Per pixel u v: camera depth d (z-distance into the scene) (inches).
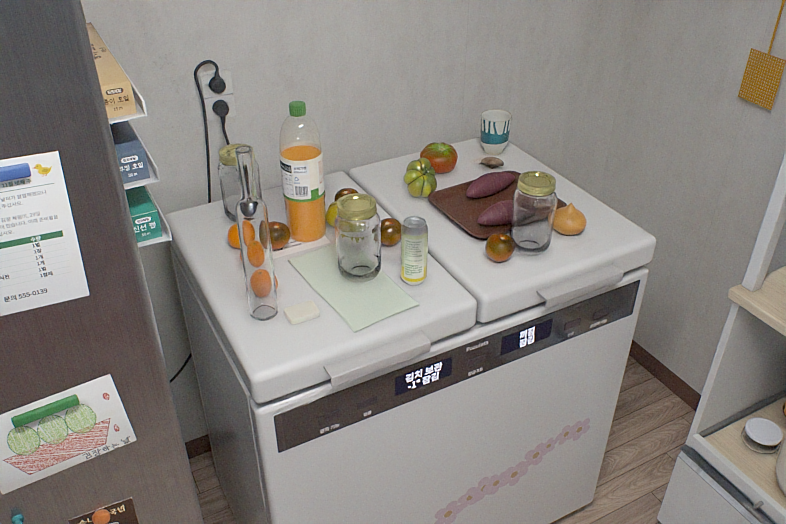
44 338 38.93
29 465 42.58
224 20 65.70
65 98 33.32
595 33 87.12
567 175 97.35
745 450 71.26
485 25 79.18
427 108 81.12
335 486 59.39
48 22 31.41
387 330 53.17
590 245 61.97
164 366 43.82
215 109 68.40
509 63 83.33
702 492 72.98
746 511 68.76
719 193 84.12
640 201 95.79
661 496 86.09
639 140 92.99
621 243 62.21
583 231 63.77
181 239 63.01
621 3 86.67
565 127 92.67
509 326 59.54
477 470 68.31
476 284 57.55
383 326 53.37
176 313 79.16
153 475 47.61
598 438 76.29
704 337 92.24
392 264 59.77
